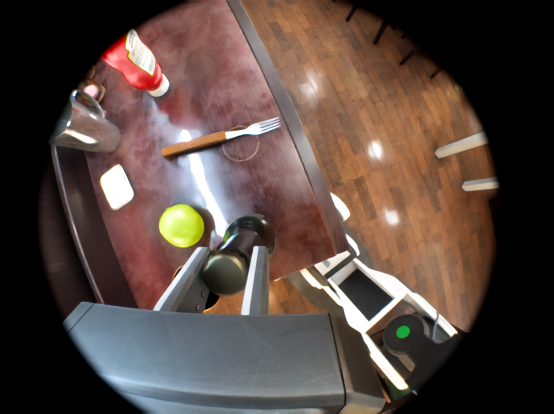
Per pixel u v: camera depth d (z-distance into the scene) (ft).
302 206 1.058
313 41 3.752
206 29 1.029
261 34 3.759
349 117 3.802
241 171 1.056
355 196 3.853
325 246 1.063
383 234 3.872
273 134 1.048
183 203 1.065
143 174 1.063
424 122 3.779
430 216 3.844
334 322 0.168
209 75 1.038
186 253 1.074
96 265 0.906
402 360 1.015
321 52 3.759
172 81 1.043
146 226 1.072
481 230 3.836
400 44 3.719
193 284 0.288
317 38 3.747
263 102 1.043
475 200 3.816
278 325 0.165
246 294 0.248
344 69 3.766
